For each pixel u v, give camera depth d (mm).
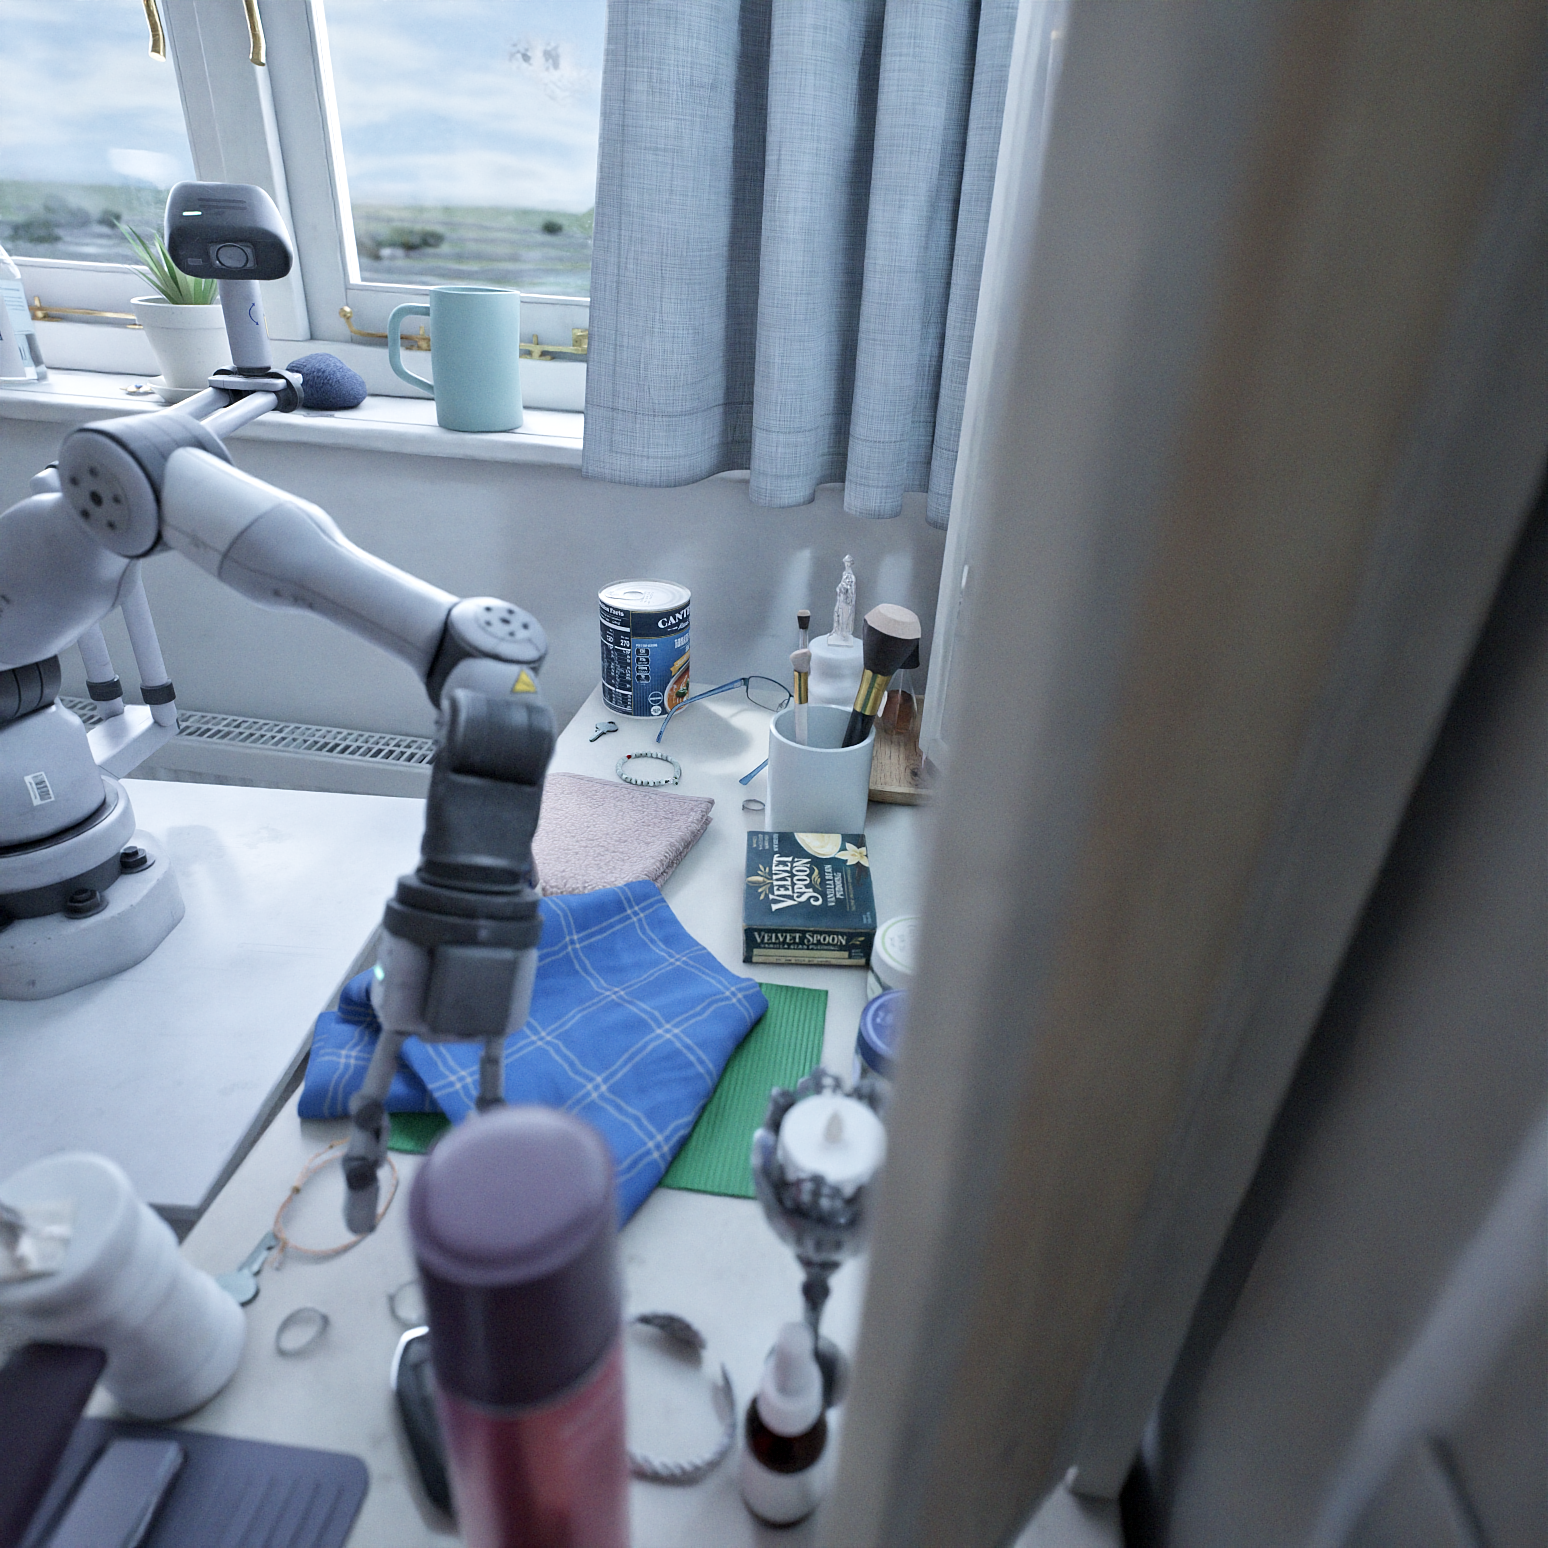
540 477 1107
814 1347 422
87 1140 570
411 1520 380
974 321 773
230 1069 621
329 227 1173
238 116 1105
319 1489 385
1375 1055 280
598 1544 293
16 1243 313
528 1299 227
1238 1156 302
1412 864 272
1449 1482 222
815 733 805
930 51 714
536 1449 254
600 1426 267
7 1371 323
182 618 1257
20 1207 329
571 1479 268
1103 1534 388
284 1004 673
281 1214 485
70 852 651
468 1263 224
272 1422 407
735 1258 482
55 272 1242
